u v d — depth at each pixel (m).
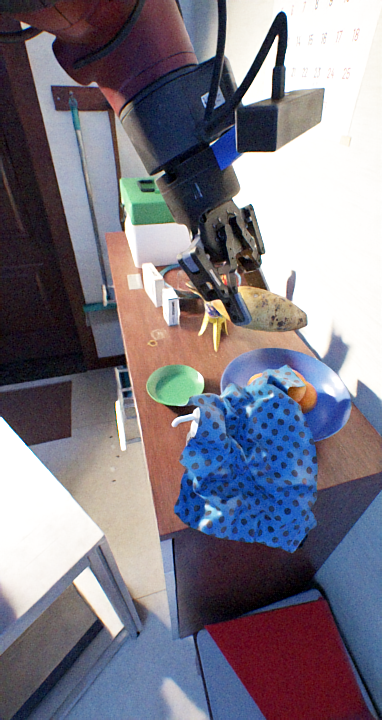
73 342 2.044
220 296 0.328
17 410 1.741
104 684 0.979
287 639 0.735
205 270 0.310
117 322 1.843
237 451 0.454
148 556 1.240
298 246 0.754
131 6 0.228
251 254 0.374
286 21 0.212
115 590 0.747
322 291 0.695
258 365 0.648
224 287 0.329
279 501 0.466
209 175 0.295
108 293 1.664
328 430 0.534
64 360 2.046
